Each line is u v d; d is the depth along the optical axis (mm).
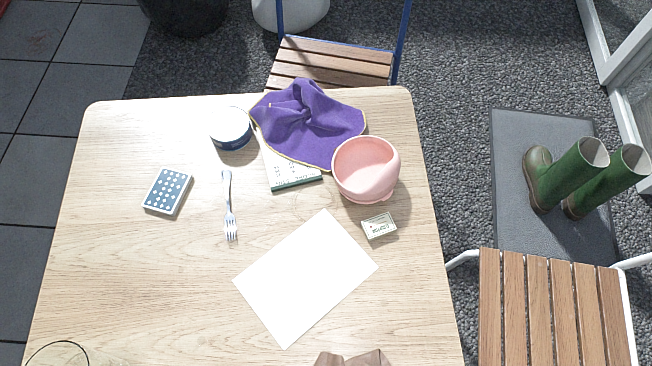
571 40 1972
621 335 934
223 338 663
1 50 1938
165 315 679
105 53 1932
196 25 1868
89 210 765
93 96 1815
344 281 703
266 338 663
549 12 2060
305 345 658
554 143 1693
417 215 761
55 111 1778
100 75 1870
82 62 1907
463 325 1377
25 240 1511
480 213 1562
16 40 1968
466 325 1377
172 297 693
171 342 660
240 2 2090
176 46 1952
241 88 1837
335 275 708
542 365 905
